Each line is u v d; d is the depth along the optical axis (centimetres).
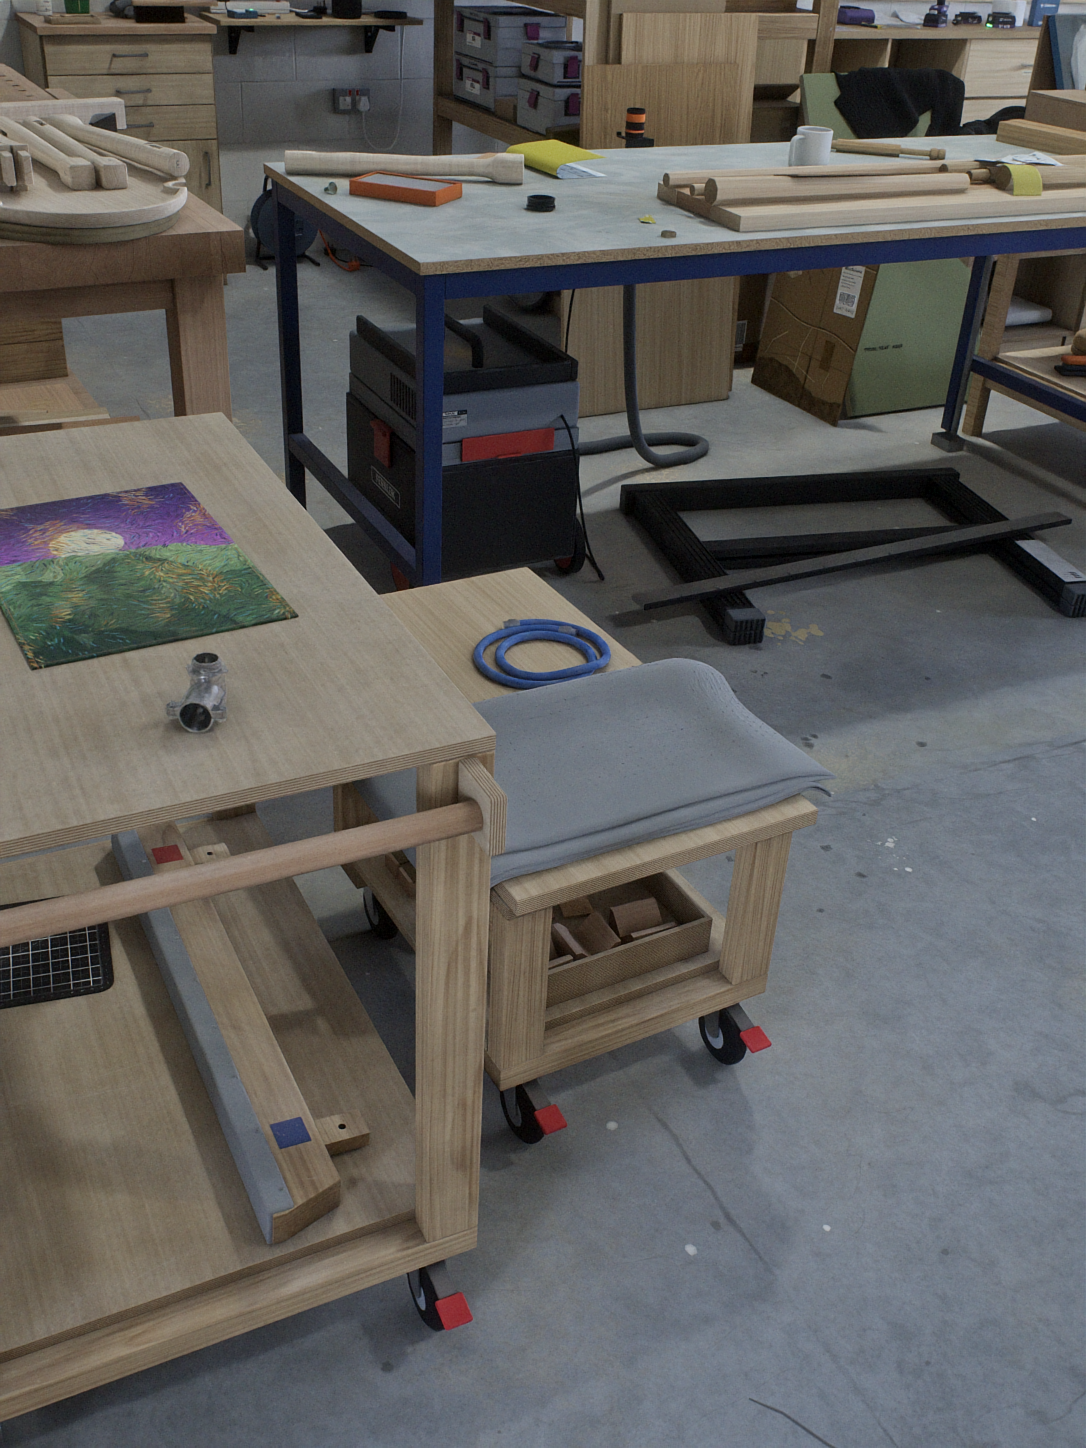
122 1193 161.9
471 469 313.8
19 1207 159.5
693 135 425.6
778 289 463.7
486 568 328.6
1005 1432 160.8
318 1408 159.6
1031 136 379.2
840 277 438.1
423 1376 163.6
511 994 177.0
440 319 254.3
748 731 197.6
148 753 122.4
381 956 225.1
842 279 437.3
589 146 412.7
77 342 485.7
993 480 413.9
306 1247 157.1
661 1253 179.5
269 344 493.2
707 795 184.1
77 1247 155.4
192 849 212.0
